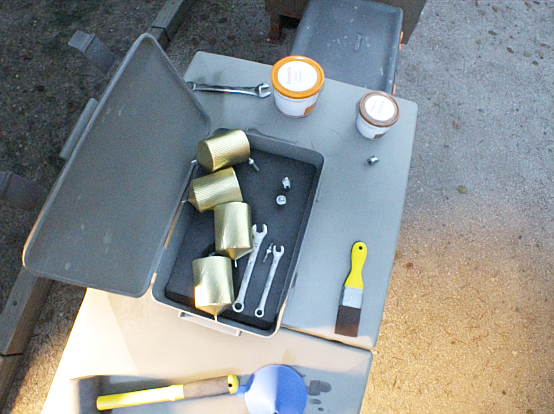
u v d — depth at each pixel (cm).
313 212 67.7
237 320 60.3
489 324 132.0
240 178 66.5
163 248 57.7
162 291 59.5
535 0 196.1
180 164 60.1
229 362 58.7
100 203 44.0
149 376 57.5
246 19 182.5
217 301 52.5
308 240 65.9
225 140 59.6
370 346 60.0
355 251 63.9
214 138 59.3
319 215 67.5
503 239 143.8
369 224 67.0
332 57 99.6
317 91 66.4
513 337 130.3
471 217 146.9
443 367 126.8
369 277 63.8
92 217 43.1
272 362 58.8
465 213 147.4
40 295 129.0
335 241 65.9
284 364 58.7
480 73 173.7
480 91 169.6
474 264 140.1
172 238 59.3
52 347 126.2
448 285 137.2
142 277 55.3
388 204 68.4
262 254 61.9
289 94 65.6
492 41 182.1
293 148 65.7
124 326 60.2
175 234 60.1
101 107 39.8
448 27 184.3
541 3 194.9
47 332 128.2
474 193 150.6
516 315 133.2
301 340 60.1
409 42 179.2
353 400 56.8
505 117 164.8
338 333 59.4
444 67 174.1
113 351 58.7
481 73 173.7
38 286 126.7
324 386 57.4
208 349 59.3
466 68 174.5
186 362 58.5
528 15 191.0
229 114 74.6
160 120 52.5
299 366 58.6
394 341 130.1
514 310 133.8
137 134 48.3
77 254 41.6
